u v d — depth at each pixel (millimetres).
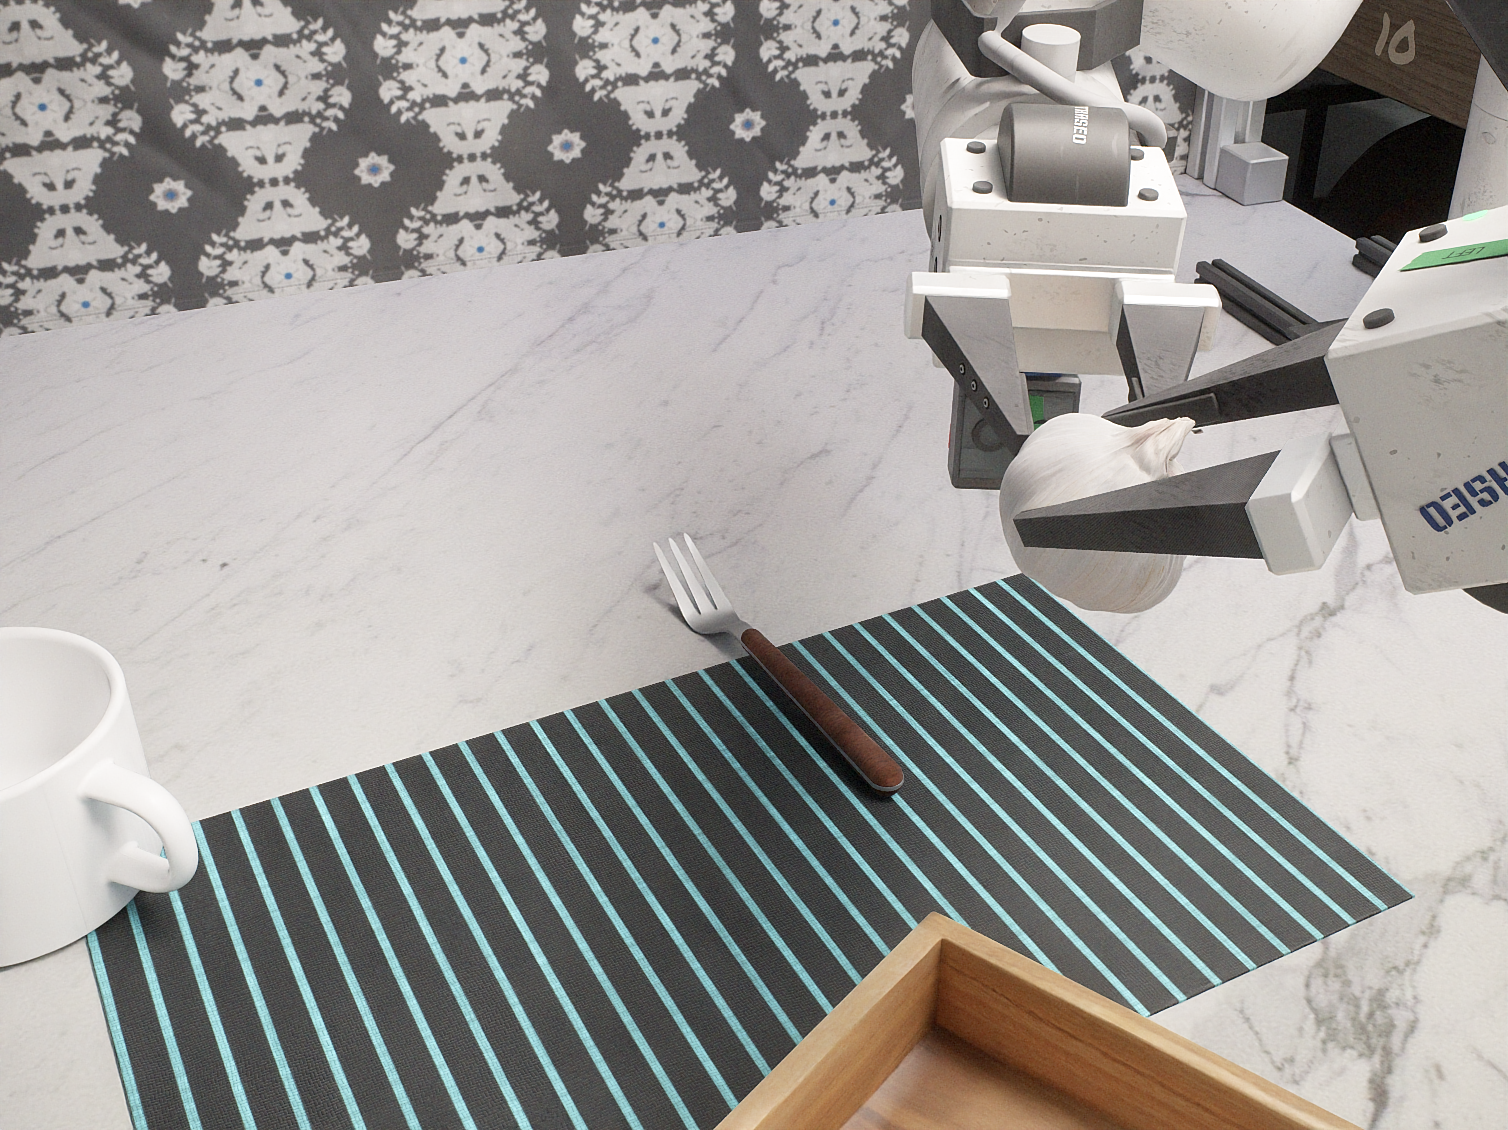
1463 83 1741
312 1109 564
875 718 746
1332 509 339
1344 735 736
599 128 1167
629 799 700
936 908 645
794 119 1213
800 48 1187
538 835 682
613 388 1027
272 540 879
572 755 725
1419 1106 564
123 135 1061
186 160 1082
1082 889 653
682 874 662
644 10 1135
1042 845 675
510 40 1115
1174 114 1320
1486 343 314
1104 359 523
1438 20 1754
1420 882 657
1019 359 524
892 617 813
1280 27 582
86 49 1028
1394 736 735
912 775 713
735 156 1212
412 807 696
